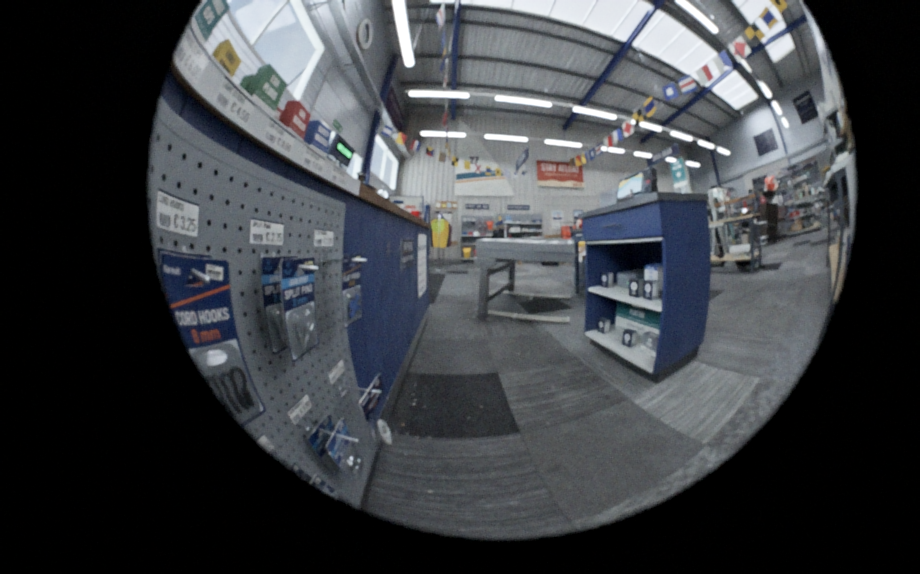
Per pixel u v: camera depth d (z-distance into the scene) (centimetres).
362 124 443.9
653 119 897.7
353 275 31.7
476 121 914.0
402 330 85.6
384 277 71.5
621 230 102.8
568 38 544.8
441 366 98.8
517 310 214.9
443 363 102.6
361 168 463.3
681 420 29.9
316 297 26.2
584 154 808.6
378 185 584.9
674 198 80.3
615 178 983.6
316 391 16.7
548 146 946.2
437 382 81.8
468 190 830.5
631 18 432.8
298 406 10.8
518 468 29.2
